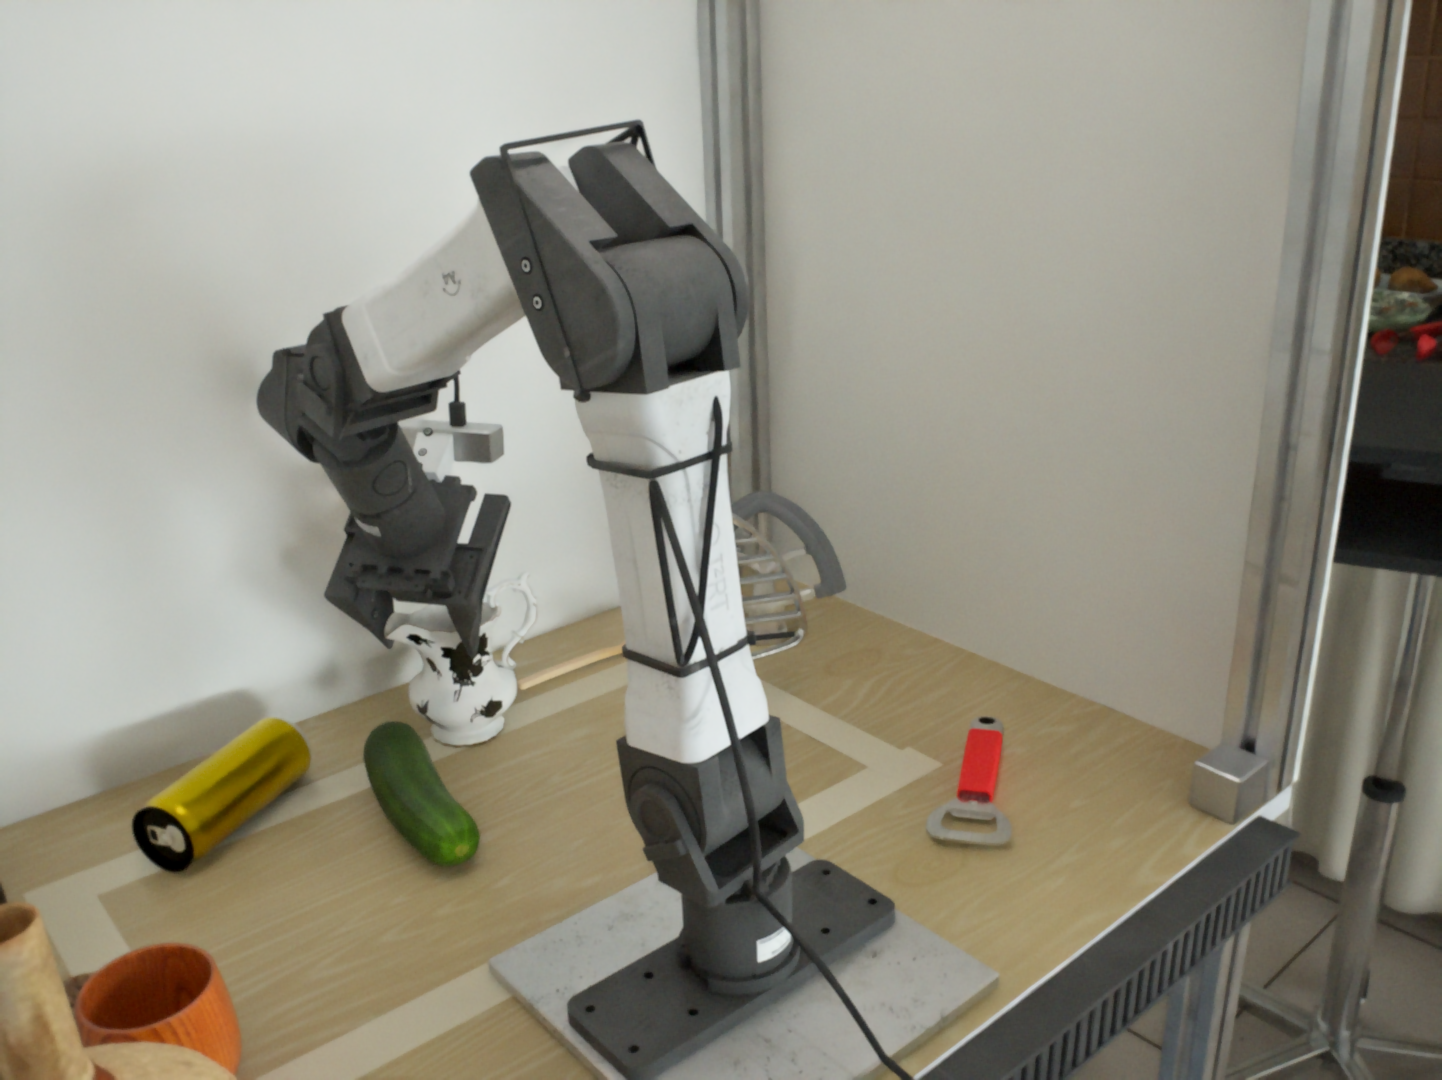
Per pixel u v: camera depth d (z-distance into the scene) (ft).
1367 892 5.189
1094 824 2.803
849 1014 2.227
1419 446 4.056
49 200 2.653
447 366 2.441
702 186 3.788
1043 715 3.268
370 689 3.493
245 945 2.508
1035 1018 2.261
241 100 2.858
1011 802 2.898
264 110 2.897
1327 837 6.744
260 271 2.992
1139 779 2.967
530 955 2.404
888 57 3.281
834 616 3.885
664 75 3.594
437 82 3.156
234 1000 2.357
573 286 1.875
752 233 3.800
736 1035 2.188
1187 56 2.656
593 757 3.152
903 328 3.498
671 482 1.983
